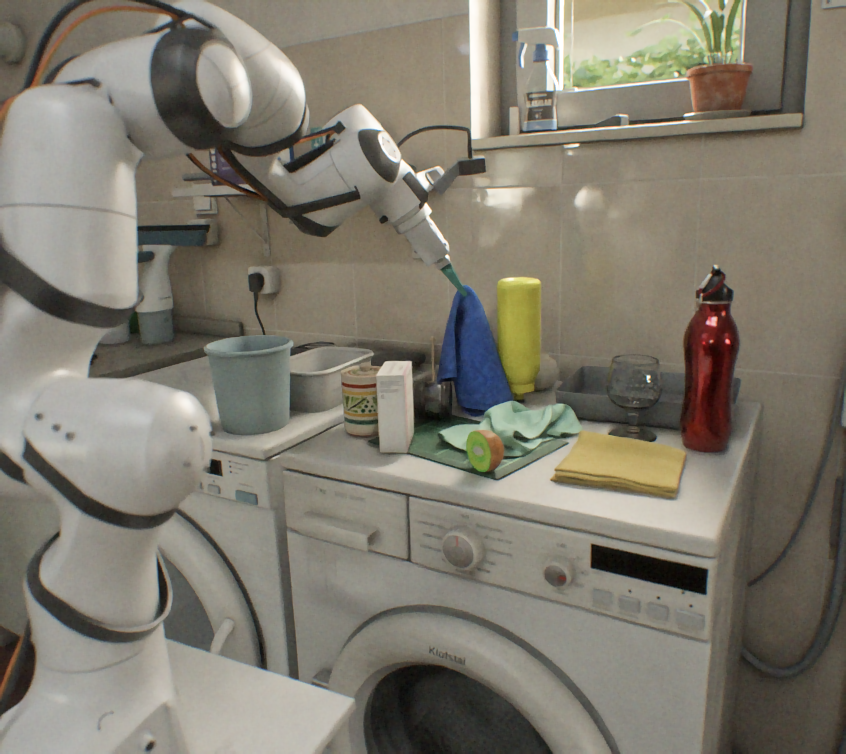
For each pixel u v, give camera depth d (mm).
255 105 752
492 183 1436
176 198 1912
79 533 561
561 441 1023
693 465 925
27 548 1740
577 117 1449
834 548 1249
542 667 860
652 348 1341
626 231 1320
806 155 1145
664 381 1231
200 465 577
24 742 588
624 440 963
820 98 1118
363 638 973
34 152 546
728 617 943
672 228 1276
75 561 571
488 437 901
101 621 596
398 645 928
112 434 540
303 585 1065
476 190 1457
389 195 1070
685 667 777
